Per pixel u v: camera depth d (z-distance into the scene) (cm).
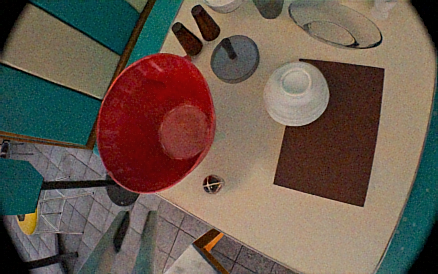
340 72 39.2
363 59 41.2
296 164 39.6
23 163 88.7
